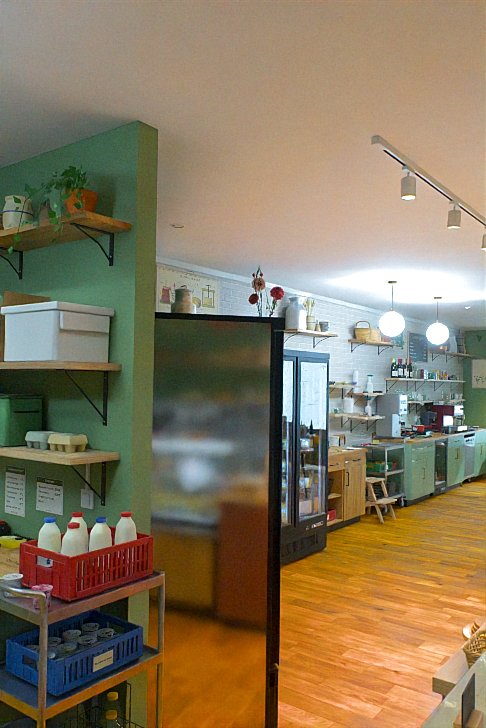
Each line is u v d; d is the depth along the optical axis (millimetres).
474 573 5596
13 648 2221
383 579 5381
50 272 2982
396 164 3122
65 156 2940
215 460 2886
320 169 3213
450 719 846
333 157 3040
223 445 2897
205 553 2864
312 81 2281
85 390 2797
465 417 12280
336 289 7247
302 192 3603
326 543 6311
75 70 2228
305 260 5579
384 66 2165
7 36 2014
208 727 2849
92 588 2190
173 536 2830
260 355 2951
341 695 3359
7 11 1877
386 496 7893
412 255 5292
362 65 2161
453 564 5869
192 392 2867
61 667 2084
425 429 10372
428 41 2004
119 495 2640
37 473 2994
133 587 2275
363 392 8294
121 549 2299
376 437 9053
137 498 2630
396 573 5559
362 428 8720
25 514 3042
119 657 2292
